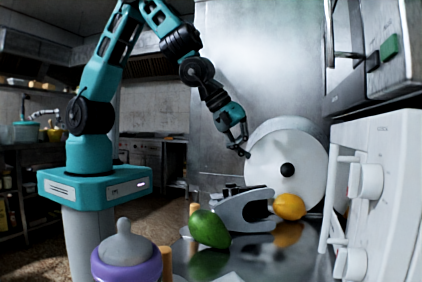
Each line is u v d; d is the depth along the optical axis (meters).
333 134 0.545
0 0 2.672
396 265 0.170
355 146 0.330
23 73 3.433
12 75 3.265
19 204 1.508
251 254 0.427
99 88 0.595
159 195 3.582
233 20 0.858
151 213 2.779
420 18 0.140
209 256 0.416
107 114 0.652
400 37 0.153
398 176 0.172
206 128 0.915
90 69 0.587
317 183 0.633
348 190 0.231
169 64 3.906
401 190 0.169
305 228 0.551
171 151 3.756
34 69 3.584
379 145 0.225
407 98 0.203
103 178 0.596
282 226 0.567
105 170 0.640
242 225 0.519
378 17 0.194
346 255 0.231
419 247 0.162
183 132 4.138
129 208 2.888
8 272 1.192
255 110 0.854
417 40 0.143
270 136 0.704
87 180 0.559
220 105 0.529
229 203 0.514
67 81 4.595
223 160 0.900
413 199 0.165
